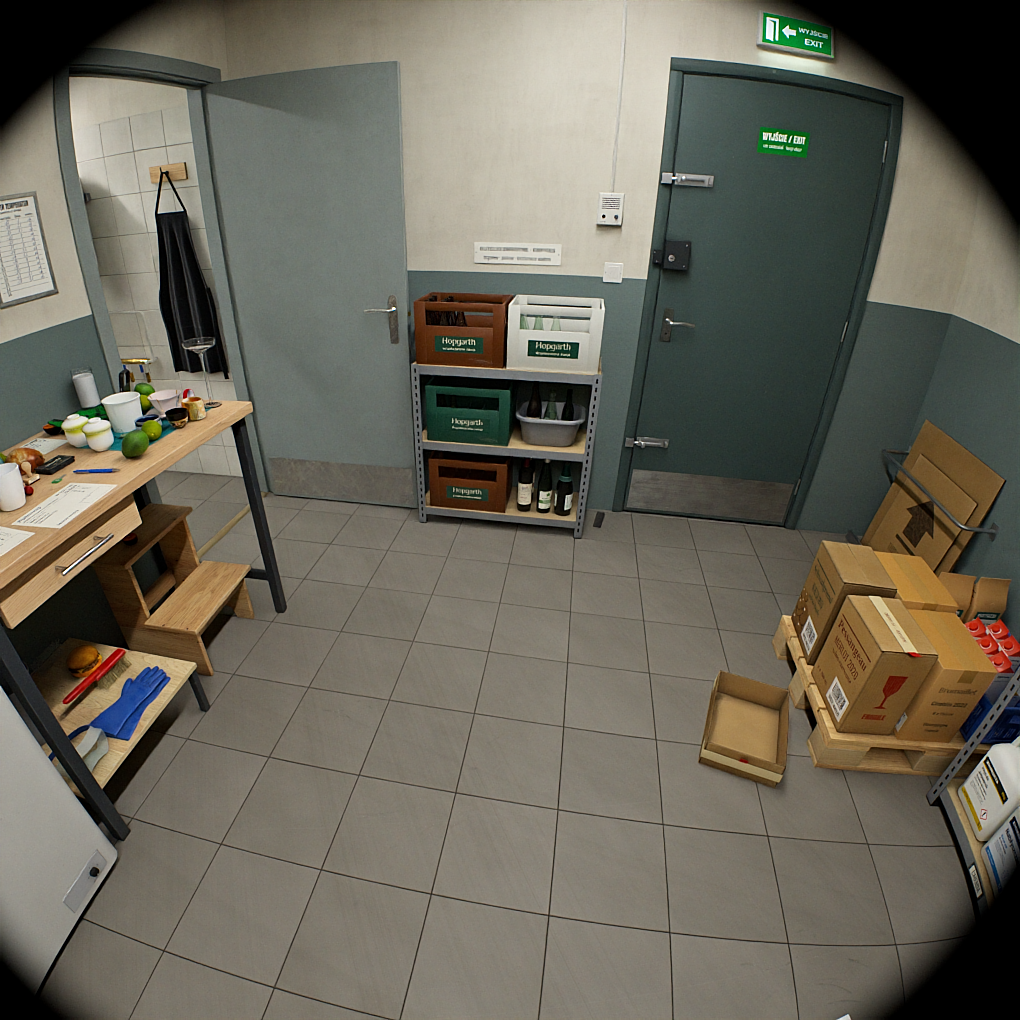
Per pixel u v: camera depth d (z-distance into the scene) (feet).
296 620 7.368
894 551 8.001
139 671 5.549
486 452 8.645
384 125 6.820
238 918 4.176
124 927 4.015
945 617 5.143
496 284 8.306
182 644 6.244
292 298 8.318
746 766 5.241
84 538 4.047
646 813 5.046
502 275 8.220
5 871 3.220
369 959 3.967
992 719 4.251
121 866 4.461
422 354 8.047
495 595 7.859
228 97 6.871
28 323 5.013
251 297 8.416
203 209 7.917
